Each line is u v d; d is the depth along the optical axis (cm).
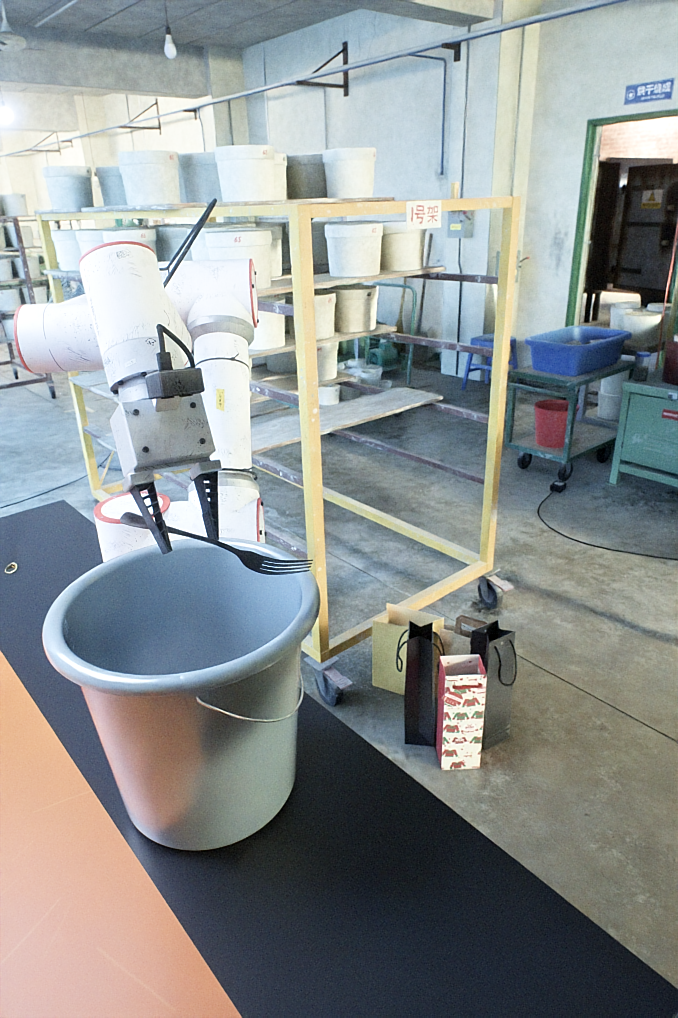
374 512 312.1
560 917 65.5
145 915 67.0
